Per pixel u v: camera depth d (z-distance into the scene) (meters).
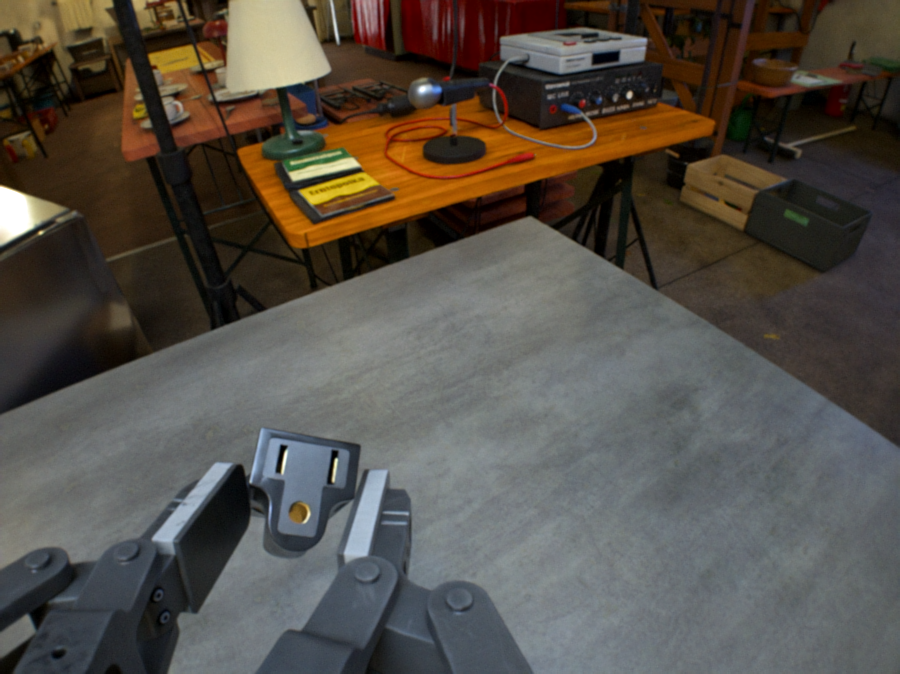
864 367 1.500
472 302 0.676
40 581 0.085
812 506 0.413
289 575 0.397
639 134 1.011
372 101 2.908
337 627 0.082
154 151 1.182
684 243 2.143
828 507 0.410
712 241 2.149
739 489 0.434
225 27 1.596
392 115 1.159
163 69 2.122
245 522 0.139
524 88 1.032
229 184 2.944
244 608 0.375
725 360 0.565
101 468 0.486
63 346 0.980
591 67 1.022
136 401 0.560
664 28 2.880
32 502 0.452
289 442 0.120
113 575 0.090
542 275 0.719
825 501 0.415
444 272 0.737
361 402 0.545
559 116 1.037
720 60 2.385
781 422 0.489
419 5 4.900
